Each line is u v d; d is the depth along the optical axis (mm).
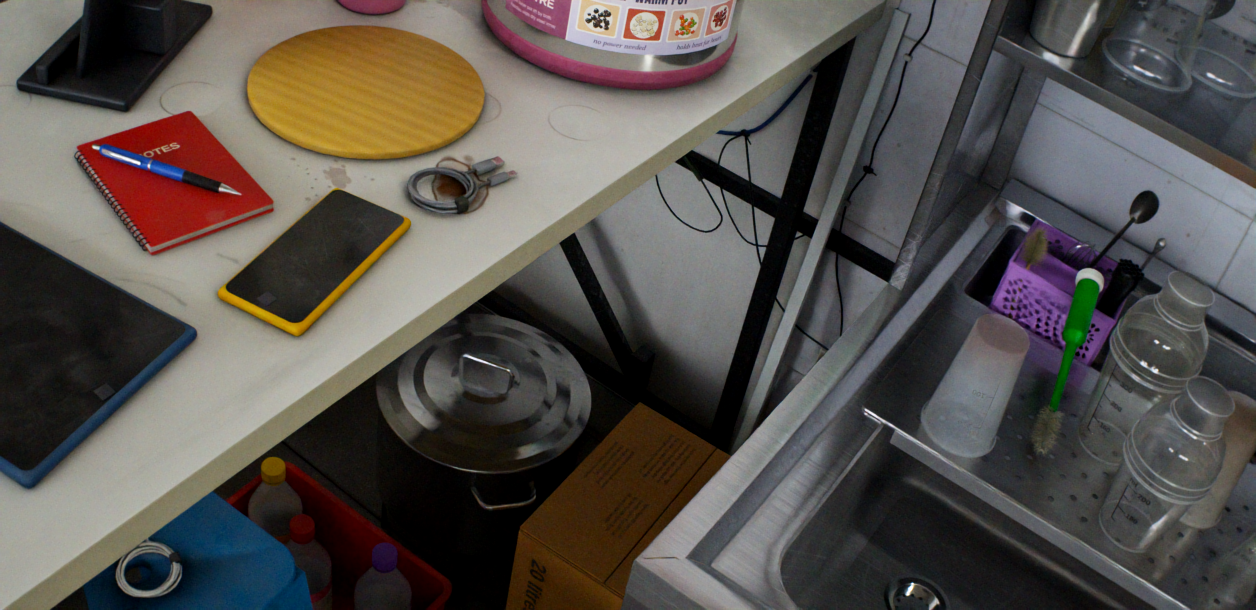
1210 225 1303
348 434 2027
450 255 906
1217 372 1293
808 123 1503
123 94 978
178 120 967
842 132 1562
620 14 1073
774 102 1606
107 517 672
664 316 1911
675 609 907
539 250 960
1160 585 978
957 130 1104
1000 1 1020
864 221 1603
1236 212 1276
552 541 1444
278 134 982
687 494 1536
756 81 1191
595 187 1004
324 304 830
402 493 1676
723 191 1728
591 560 1431
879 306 1198
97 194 892
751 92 1181
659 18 1081
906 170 1528
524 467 1601
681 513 952
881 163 1547
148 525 693
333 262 862
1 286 784
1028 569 1266
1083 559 1009
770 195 1671
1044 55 1023
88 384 733
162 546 1226
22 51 1028
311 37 1094
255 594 1220
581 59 1107
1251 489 1097
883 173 1552
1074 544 1008
